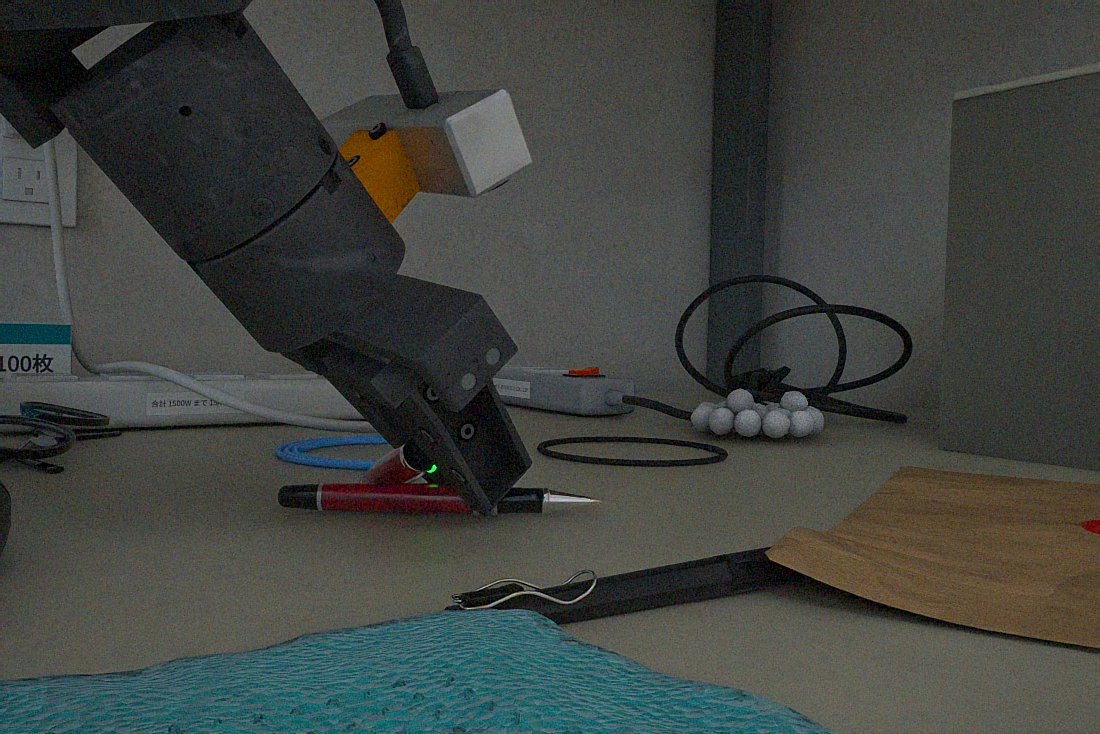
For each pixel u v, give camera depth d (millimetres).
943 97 974
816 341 1108
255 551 296
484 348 263
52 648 206
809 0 1116
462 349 259
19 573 264
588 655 176
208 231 268
